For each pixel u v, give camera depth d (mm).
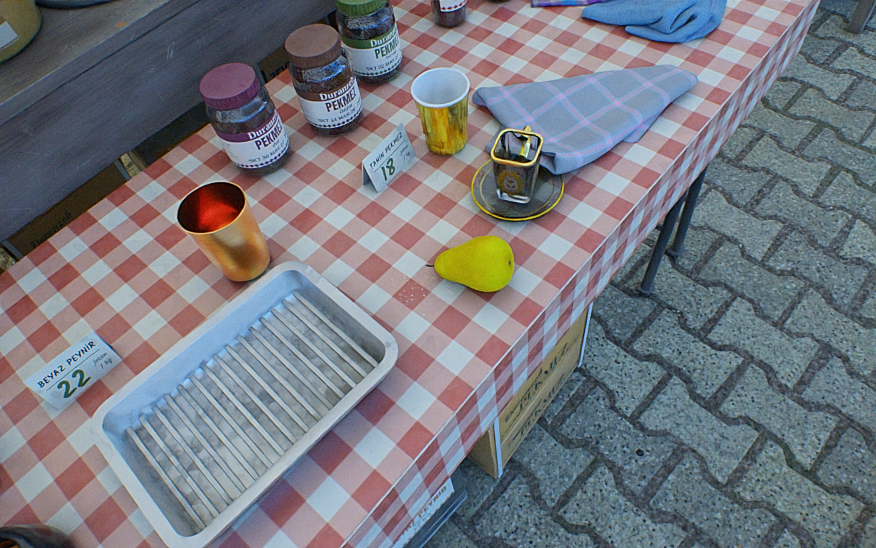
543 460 1328
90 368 690
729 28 948
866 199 1639
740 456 1291
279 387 667
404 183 831
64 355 665
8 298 785
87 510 613
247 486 608
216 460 614
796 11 957
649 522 1236
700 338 1460
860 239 1569
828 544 1175
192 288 763
